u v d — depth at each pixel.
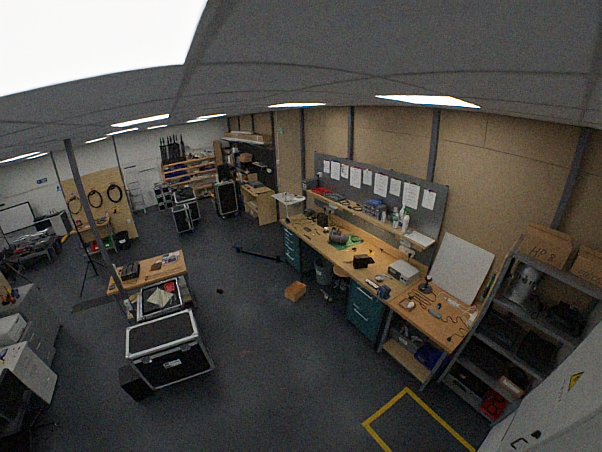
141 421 1.733
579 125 0.912
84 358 2.288
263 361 2.571
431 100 1.303
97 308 3.182
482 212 1.847
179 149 7.560
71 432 1.441
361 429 1.763
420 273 2.559
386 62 0.485
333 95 1.471
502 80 0.443
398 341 2.446
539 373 1.144
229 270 4.280
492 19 0.178
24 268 3.995
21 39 0.133
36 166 5.079
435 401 1.887
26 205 5.013
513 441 0.709
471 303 1.973
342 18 0.251
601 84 0.252
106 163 6.413
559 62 0.231
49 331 2.346
